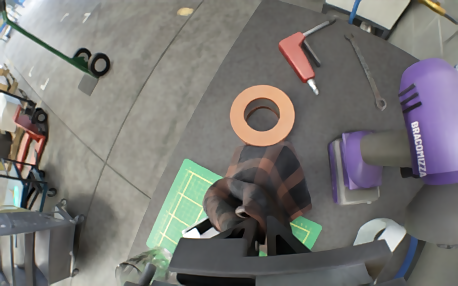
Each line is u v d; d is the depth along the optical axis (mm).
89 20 2007
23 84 2180
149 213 362
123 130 1468
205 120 379
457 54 313
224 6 1558
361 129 325
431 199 93
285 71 372
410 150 126
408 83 113
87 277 1274
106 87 1611
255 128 359
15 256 1533
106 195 1385
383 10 741
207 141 370
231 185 232
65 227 1157
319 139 336
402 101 122
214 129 372
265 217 116
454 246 75
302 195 309
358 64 349
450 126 83
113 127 1496
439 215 80
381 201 292
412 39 620
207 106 384
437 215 81
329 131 335
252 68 385
